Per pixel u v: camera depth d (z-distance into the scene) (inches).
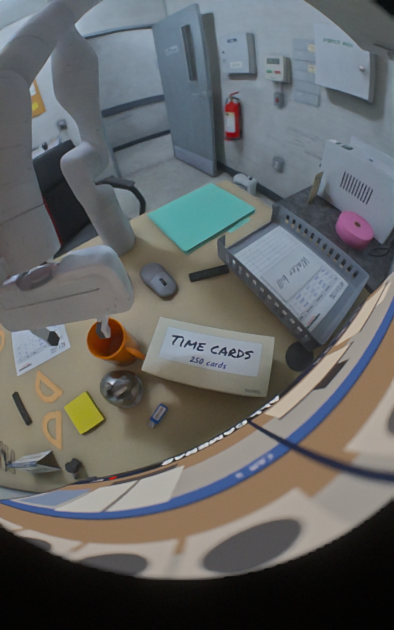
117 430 11.22
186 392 13.02
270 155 61.05
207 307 17.52
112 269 7.43
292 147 50.75
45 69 43.60
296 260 18.72
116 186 43.20
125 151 133.70
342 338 6.53
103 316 8.81
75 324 17.89
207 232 22.88
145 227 25.71
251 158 70.49
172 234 23.45
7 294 6.80
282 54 30.24
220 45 40.51
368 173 16.79
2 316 7.18
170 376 10.67
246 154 71.66
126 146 139.12
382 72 11.11
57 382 13.96
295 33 21.24
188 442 10.33
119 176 100.30
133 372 14.48
